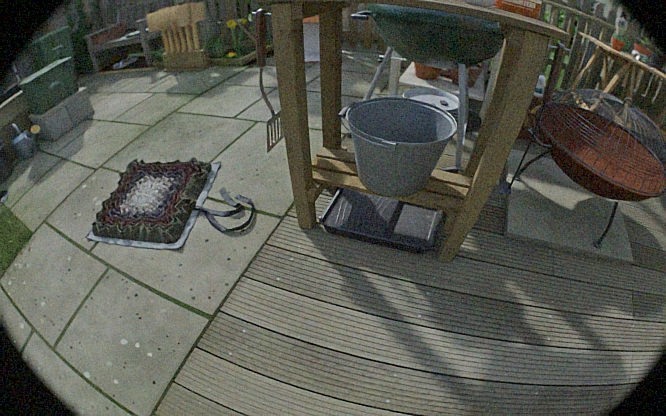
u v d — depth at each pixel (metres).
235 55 2.355
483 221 1.072
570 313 0.776
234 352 0.727
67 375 0.559
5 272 0.794
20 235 0.949
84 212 1.082
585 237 0.960
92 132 1.600
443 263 0.946
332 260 0.958
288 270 0.932
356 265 0.945
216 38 2.491
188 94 1.884
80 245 0.954
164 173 1.201
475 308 0.825
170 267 0.916
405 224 1.060
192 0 1.953
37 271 0.834
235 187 1.192
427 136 0.871
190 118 1.620
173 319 0.781
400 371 0.694
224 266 0.930
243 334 0.768
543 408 0.550
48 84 1.339
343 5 0.620
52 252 0.912
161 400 0.582
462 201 0.846
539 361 0.671
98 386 0.565
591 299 0.804
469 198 0.718
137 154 1.379
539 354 0.688
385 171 0.771
